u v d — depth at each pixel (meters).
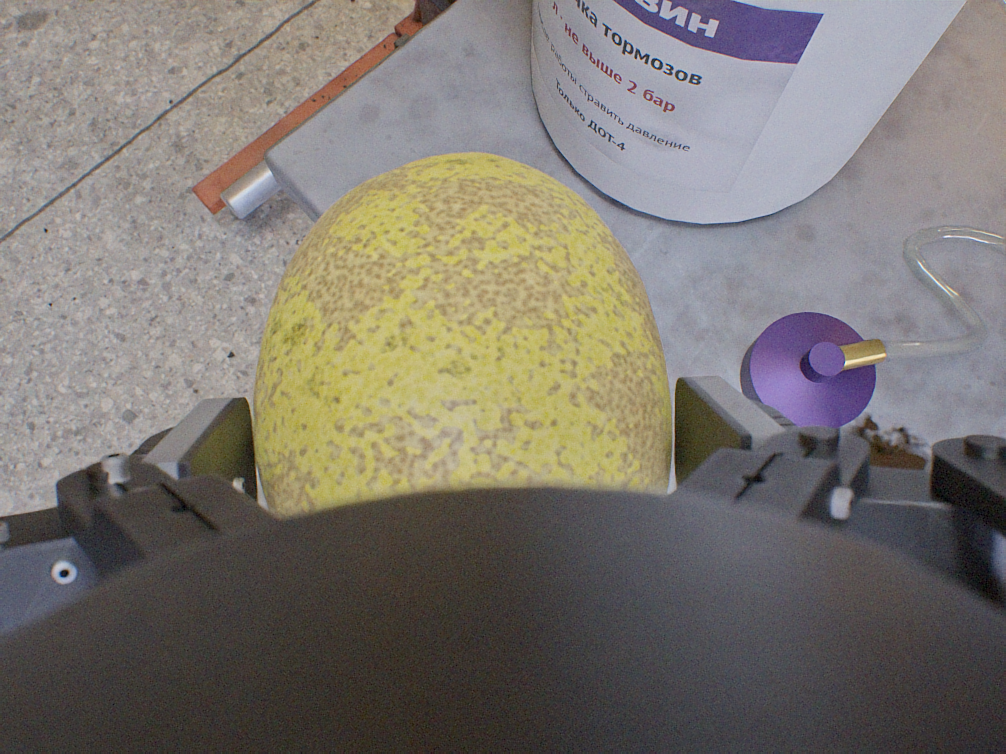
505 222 0.151
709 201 0.398
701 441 0.148
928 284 0.420
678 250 0.425
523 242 0.149
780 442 0.121
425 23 1.220
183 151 1.436
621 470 0.143
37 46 1.487
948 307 0.417
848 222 0.428
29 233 1.403
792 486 0.092
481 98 0.446
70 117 1.453
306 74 1.468
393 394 0.137
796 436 0.123
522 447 0.136
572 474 0.138
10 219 1.410
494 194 0.156
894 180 0.433
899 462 0.399
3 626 0.110
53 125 1.450
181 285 1.380
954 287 0.420
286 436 0.147
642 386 0.150
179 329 1.362
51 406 1.334
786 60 0.297
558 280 0.148
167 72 1.471
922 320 0.416
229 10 1.499
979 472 0.108
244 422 0.157
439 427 0.135
